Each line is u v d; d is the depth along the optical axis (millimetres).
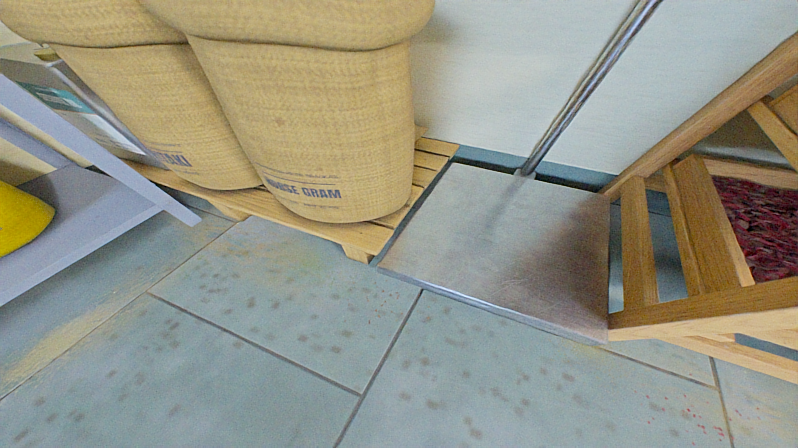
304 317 552
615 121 629
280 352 505
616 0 460
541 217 653
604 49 523
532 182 748
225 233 709
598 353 504
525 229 626
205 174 580
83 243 538
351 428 426
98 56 373
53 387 465
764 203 514
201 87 435
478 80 665
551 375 479
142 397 455
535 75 607
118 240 692
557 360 496
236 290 594
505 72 625
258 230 717
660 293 592
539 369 485
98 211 601
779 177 542
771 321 284
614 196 766
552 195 710
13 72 525
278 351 506
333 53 260
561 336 527
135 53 372
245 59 268
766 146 561
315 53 258
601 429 426
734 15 426
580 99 565
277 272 627
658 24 466
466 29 580
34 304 570
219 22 222
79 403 449
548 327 484
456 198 701
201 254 662
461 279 533
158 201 616
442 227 629
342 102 307
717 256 407
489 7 532
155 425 429
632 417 437
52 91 541
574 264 558
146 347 511
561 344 516
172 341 518
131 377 476
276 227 725
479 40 588
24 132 616
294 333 530
